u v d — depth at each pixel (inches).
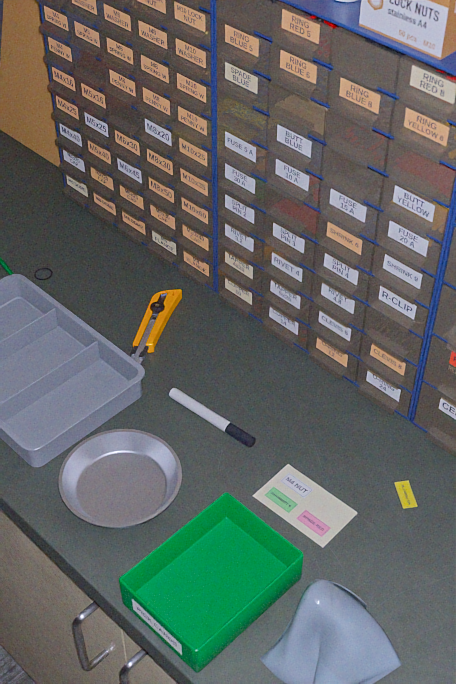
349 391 52.07
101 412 49.59
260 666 40.67
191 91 49.57
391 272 45.64
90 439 47.56
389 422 50.49
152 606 42.58
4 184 65.73
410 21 37.89
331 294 49.80
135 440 48.00
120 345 54.53
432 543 45.12
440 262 42.98
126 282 58.43
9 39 66.46
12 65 67.15
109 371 52.86
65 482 45.93
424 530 45.64
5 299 56.56
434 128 39.29
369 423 50.44
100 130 57.81
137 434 47.90
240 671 40.50
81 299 57.31
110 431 47.93
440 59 37.84
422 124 39.64
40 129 67.19
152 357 53.86
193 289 57.98
